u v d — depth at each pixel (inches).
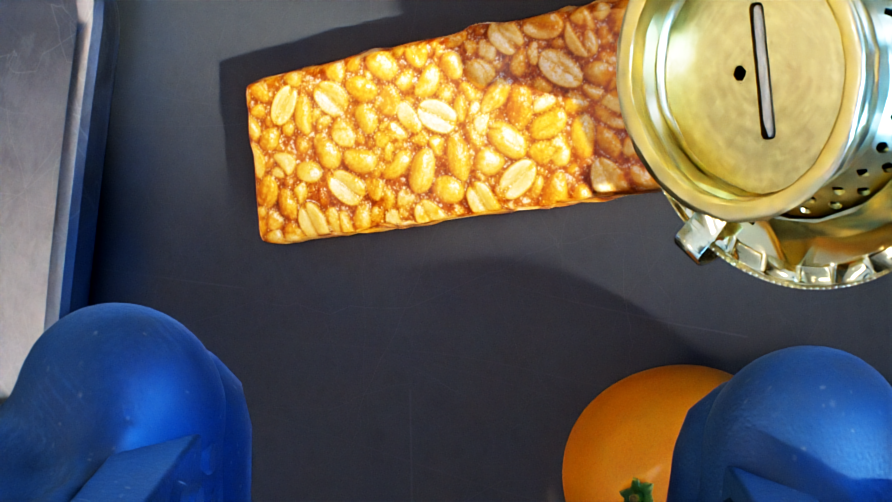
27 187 16.15
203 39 14.68
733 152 9.68
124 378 4.14
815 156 9.18
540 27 11.93
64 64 15.65
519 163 12.13
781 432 4.18
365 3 13.54
